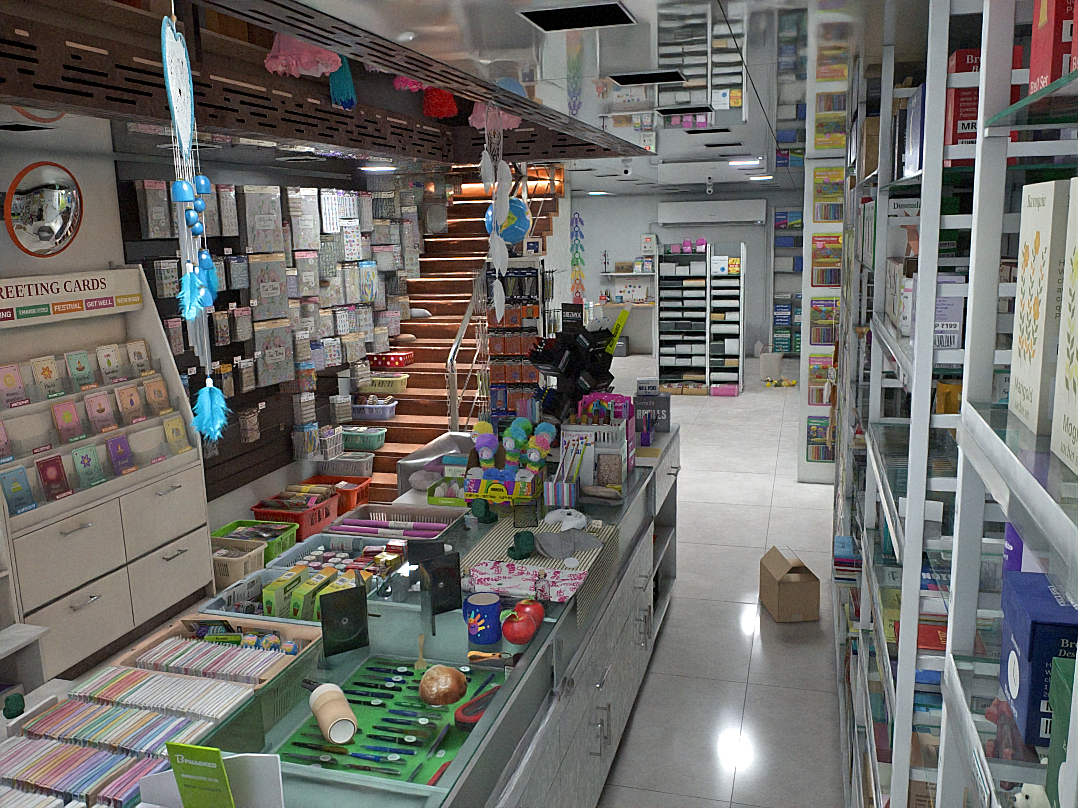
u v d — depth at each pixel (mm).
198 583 4545
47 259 4048
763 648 3955
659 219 12360
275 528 5158
